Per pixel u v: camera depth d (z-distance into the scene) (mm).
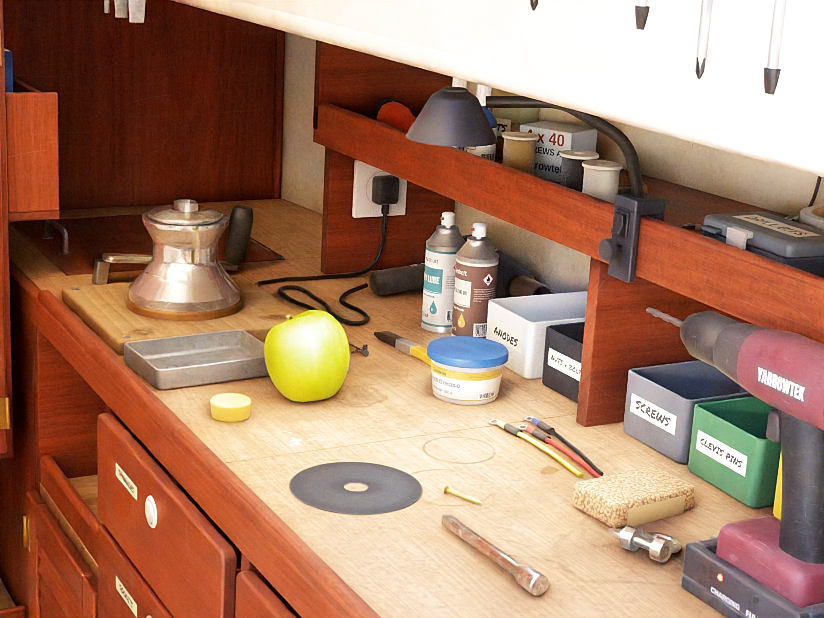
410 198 2159
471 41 1193
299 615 1318
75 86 2417
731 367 1166
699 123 951
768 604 1118
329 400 1609
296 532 1277
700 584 1190
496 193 1649
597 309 1533
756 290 1279
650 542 1257
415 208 2167
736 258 1299
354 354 1771
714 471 1422
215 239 1832
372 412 1579
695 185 1789
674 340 1594
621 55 1012
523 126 1794
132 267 2108
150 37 2453
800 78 858
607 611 1166
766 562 1139
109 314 1815
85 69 2417
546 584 1182
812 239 1327
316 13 1454
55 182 1964
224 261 2103
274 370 1574
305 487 1370
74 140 2440
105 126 2458
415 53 1281
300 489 1365
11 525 2185
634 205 1411
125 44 2437
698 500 1393
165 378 1606
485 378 1607
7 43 2347
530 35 1110
